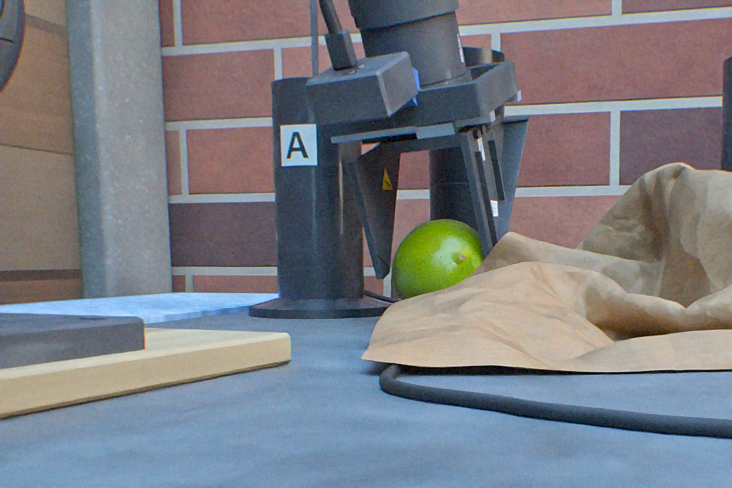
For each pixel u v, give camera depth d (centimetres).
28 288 81.1
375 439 20.6
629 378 30.7
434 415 23.7
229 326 53.0
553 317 36.6
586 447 19.7
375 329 36.0
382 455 19.0
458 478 17.0
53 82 83.2
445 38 50.6
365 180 53.6
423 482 16.7
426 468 17.8
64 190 84.9
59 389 24.7
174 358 28.8
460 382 29.8
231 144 92.8
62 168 84.6
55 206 83.9
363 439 20.6
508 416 23.5
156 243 93.3
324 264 60.6
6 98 78.0
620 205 48.7
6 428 22.0
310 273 60.6
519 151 55.3
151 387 28.0
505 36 84.0
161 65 93.3
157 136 92.9
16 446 20.0
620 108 82.0
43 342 25.0
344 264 61.3
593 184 83.5
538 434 21.2
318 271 60.6
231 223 93.9
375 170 54.9
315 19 61.2
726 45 79.0
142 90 90.4
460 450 19.5
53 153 83.5
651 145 81.7
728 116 53.6
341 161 60.4
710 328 38.9
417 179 88.0
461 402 24.9
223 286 95.0
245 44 91.0
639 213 48.1
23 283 80.5
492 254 47.1
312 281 60.6
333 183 60.2
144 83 90.6
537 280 40.3
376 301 63.2
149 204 92.0
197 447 19.8
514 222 85.9
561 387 28.6
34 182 81.4
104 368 26.1
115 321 27.5
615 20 81.2
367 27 49.9
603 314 41.4
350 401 26.0
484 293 38.4
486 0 84.1
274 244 92.9
